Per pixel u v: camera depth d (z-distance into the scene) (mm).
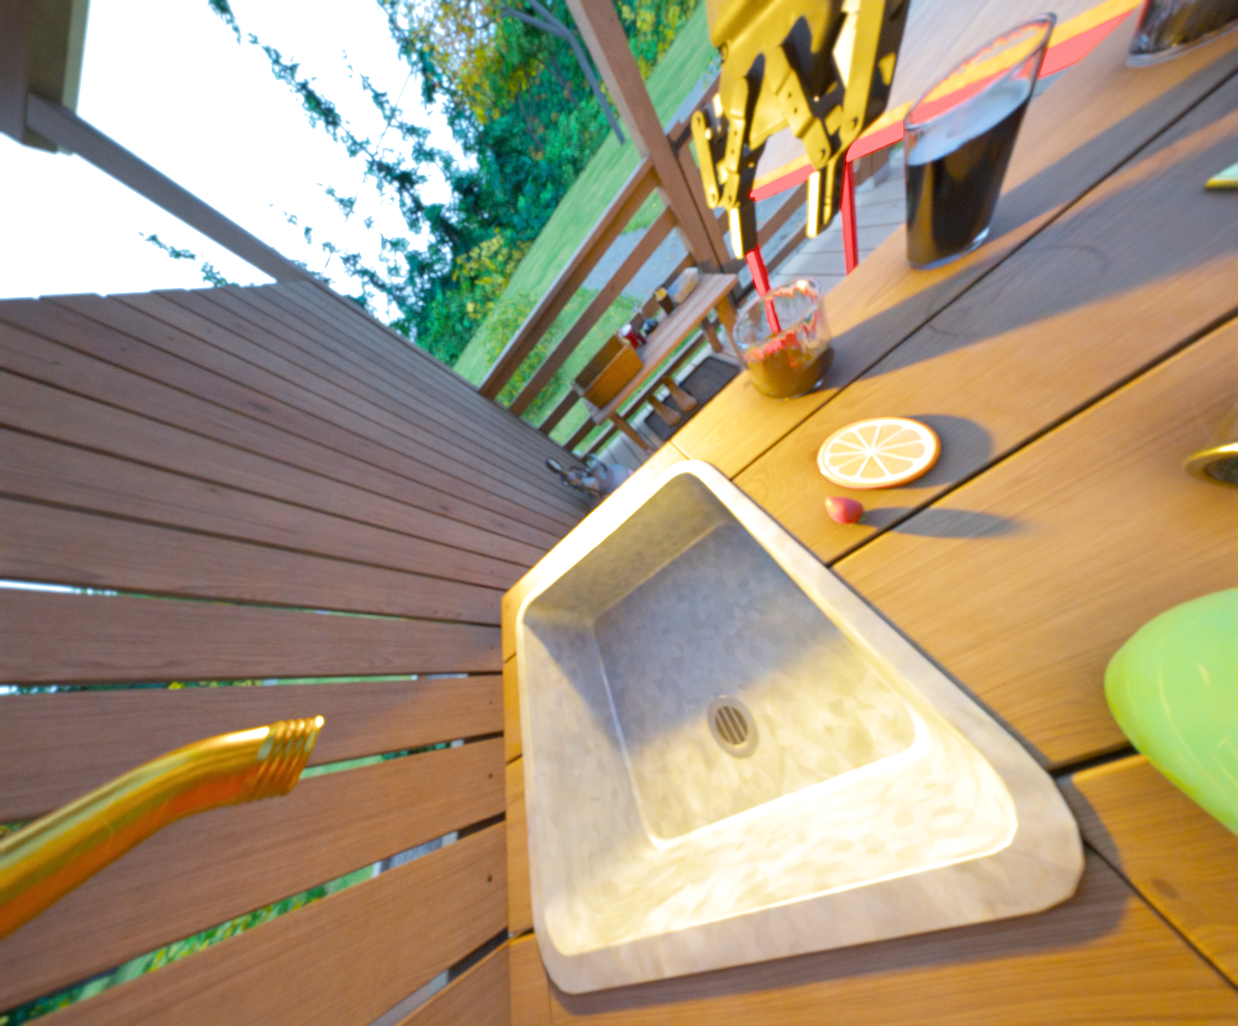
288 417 602
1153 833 122
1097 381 185
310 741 112
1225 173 183
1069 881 127
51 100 757
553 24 8436
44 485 319
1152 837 122
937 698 172
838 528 244
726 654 403
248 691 319
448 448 953
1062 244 226
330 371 802
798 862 207
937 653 181
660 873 299
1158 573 145
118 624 291
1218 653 89
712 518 486
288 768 105
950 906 143
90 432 375
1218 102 202
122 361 458
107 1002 190
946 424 226
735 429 363
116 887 214
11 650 246
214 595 352
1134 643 114
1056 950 125
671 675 442
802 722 323
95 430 379
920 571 201
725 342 1753
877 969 150
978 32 383
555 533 1062
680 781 375
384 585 501
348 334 1012
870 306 312
